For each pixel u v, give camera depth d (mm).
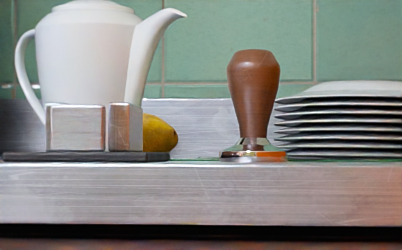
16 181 622
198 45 1229
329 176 605
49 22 905
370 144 928
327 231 744
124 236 693
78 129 692
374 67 1209
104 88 897
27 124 1238
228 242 665
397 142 940
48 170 620
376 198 602
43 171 620
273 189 608
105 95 899
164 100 1224
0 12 1252
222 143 1216
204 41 1228
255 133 759
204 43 1228
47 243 674
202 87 1227
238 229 761
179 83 1229
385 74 1208
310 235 708
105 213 616
